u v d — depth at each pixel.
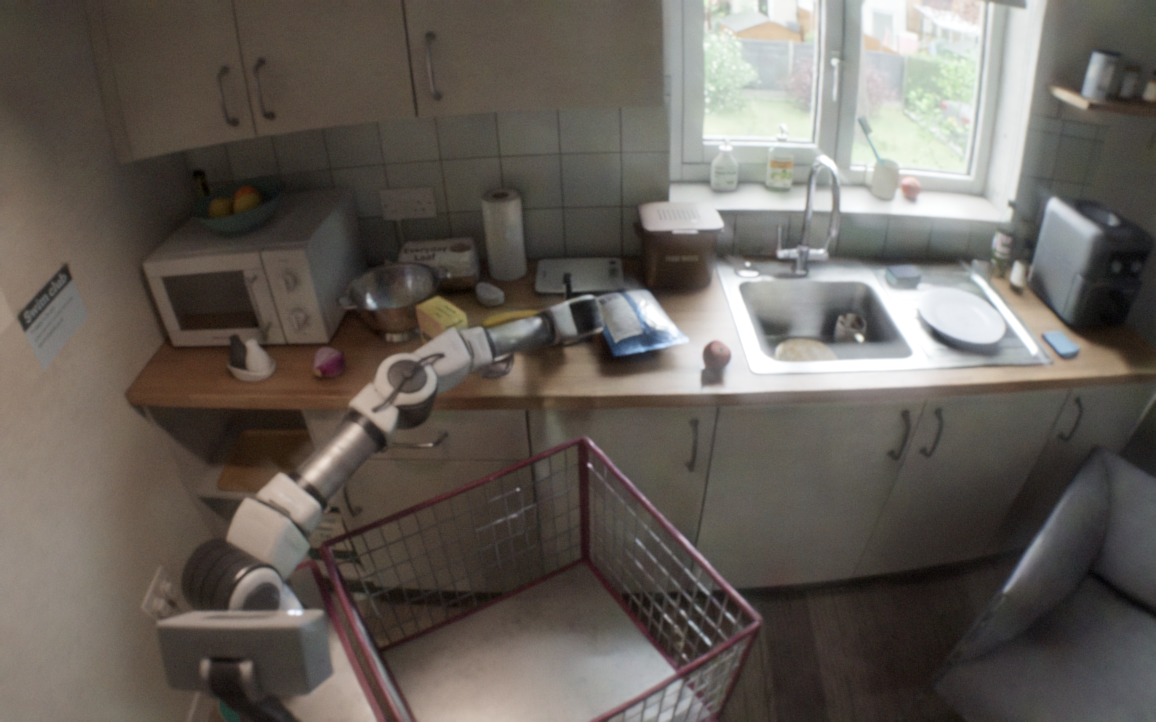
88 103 1.227
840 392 1.299
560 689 1.197
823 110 1.698
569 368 1.420
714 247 1.581
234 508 1.888
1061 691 0.989
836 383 1.310
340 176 1.719
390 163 1.694
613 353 1.386
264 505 0.876
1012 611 1.015
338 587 0.994
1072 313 1.353
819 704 1.539
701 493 1.526
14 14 0.926
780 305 1.704
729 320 1.529
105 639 1.224
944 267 1.681
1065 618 1.118
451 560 1.741
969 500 1.521
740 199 1.743
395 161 1.687
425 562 1.756
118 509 1.379
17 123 0.993
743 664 0.956
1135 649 1.008
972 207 1.689
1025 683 1.036
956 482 1.479
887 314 1.529
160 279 1.459
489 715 1.156
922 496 1.512
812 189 1.549
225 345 1.590
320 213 1.547
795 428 1.392
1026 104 1.416
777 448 1.429
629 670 1.221
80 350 1.275
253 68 1.244
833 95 1.667
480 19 1.178
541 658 1.261
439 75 1.250
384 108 1.295
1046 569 1.037
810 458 1.443
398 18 1.181
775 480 1.490
